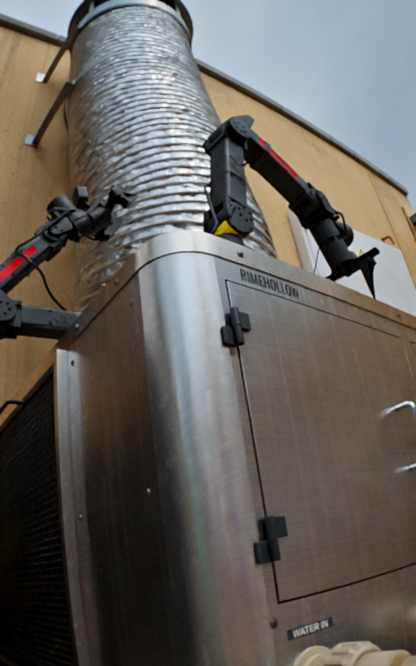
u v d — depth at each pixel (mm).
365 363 763
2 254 1958
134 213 1432
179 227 1377
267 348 633
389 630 558
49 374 854
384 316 870
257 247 1463
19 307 978
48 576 756
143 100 1705
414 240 4201
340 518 586
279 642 458
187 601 475
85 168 1685
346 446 649
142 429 588
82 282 1487
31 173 2226
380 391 758
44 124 2211
